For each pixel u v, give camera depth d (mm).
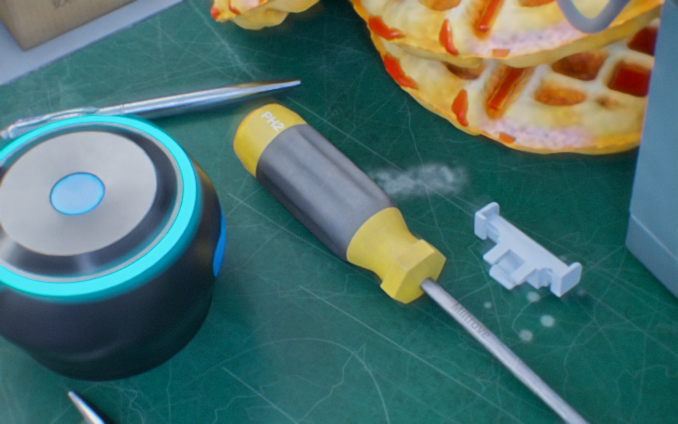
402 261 512
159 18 643
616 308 521
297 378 511
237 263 548
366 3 565
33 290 469
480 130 563
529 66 579
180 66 622
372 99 600
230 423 501
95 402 511
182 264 481
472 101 562
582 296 526
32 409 511
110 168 496
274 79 612
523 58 522
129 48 632
